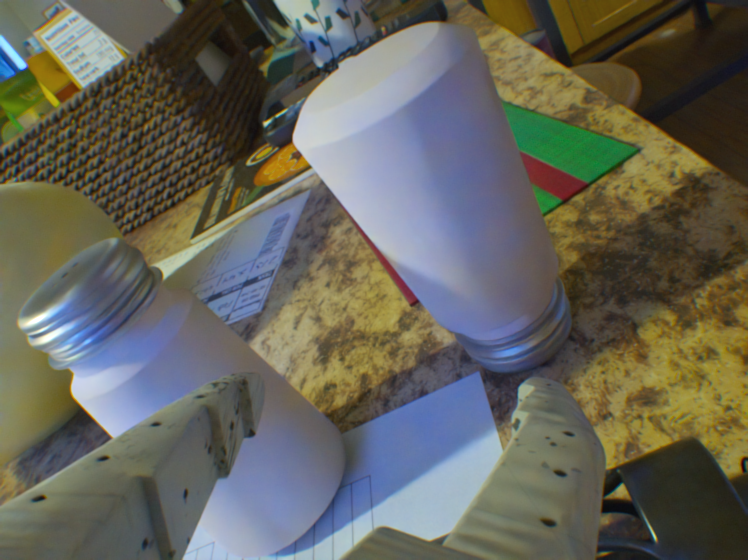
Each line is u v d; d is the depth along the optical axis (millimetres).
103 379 167
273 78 882
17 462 371
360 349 268
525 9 2447
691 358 177
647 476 119
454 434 203
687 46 2290
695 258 204
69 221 350
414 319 264
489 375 215
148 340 168
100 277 160
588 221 250
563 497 71
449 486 188
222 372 179
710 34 2266
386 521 191
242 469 183
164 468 82
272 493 189
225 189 562
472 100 152
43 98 743
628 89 957
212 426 99
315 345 290
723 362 170
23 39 5526
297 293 340
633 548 113
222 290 398
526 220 175
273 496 189
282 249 395
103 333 162
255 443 184
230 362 182
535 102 362
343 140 150
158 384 167
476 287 178
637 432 168
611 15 2474
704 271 198
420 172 154
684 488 113
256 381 112
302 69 834
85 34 647
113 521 71
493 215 167
